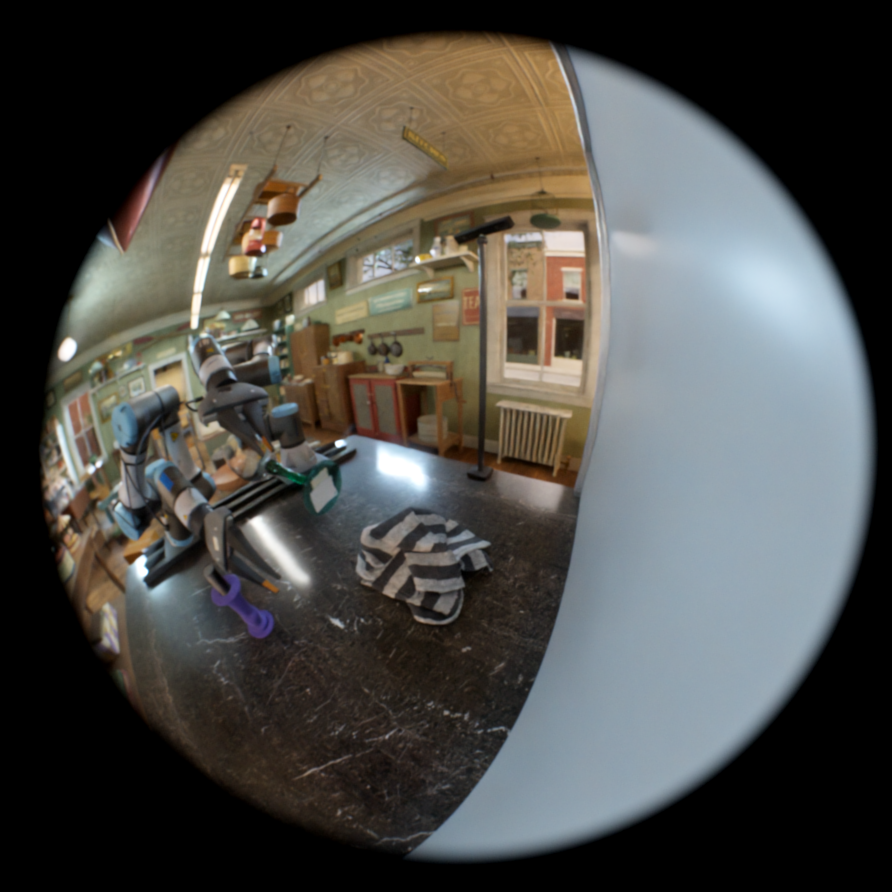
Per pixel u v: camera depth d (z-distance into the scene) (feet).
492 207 5.399
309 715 0.426
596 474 1.260
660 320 0.385
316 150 1.871
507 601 1.096
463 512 1.798
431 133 2.198
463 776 0.270
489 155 3.130
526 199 4.766
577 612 0.639
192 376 9.875
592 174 0.792
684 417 0.281
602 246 1.099
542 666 0.706
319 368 10.343
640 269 0.483
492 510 1.812
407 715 0.537
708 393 0.204
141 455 0.530
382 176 3.866
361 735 0.408
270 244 3.225
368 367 10.973
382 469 2.395
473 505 1.874
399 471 2.360
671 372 0.342
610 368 1.274
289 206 2.191
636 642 0.210
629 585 0.340
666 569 0.230
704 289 0.170
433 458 2.609
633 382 0.670
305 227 5.759
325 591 1.093
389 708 0.558
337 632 0.874
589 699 0.219
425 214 6.394
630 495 0.526
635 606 0.275
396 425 9.348
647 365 0.511
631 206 0.383
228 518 0.727
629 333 0.739
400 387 7.911
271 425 1.865
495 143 2.578
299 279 11.221
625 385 0.800
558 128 1.574
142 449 0.532
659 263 0.320
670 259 0.256
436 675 0.730
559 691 0.369
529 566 1.305
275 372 1.273
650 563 0.290
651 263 0.373
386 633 0.914
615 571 0.454
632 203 0.362
